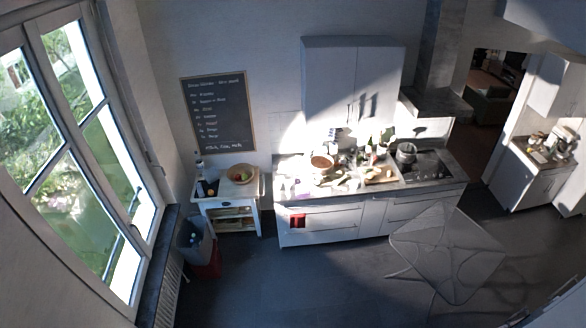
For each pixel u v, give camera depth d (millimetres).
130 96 1915
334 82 2136
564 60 2136
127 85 1856
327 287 2730
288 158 2977
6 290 686
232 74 2361
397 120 2822
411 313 2429
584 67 2118
